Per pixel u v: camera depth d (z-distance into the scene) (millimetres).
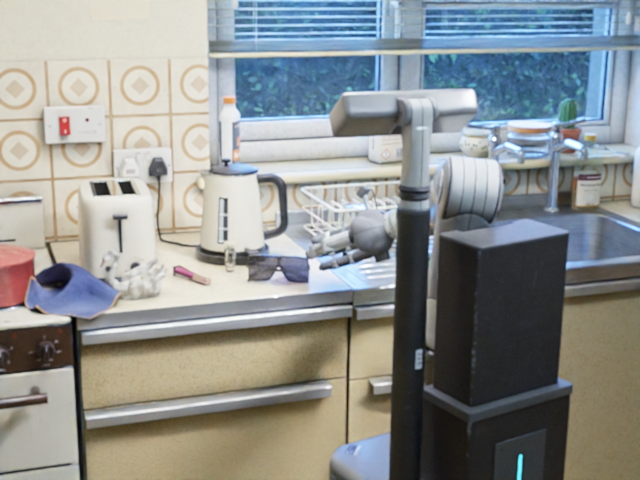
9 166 2532
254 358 2249
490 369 1607
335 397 2342
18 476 2111
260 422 2294
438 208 1691
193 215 2721
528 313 1625
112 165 2616
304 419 2329
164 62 2595
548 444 1699
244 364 2245
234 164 2477
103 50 2544
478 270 1547
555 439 1705
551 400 1678
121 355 2145
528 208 3049
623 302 2549
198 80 2636
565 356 2530
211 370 2222
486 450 1620
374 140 2883
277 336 2255
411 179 1526
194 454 2259
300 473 2361
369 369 2354
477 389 1601
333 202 2683
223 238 2422
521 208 3044
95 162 2600
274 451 2324
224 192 2406
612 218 2940
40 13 2473
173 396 2208
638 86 3207
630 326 2575
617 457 2668
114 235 2251
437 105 1511
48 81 2513
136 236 2265
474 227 1670
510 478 1663
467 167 1657
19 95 2498
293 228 2789
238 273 2369
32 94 2508
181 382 2206
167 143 2650
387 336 2348
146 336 2117
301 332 2272
